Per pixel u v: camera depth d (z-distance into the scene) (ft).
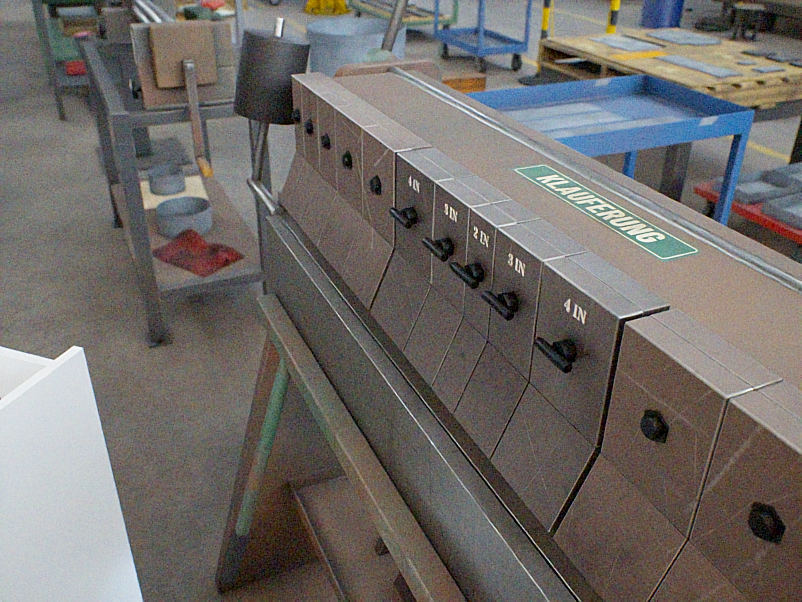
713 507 1.668
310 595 5.568
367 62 4.238
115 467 6.722
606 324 1.893
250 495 4.412
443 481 2.590
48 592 3.682
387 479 3.109
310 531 4.965
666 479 1.798
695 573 1.739
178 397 7.620
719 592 1.683
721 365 1.670
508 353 2.389
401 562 2.820
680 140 6.631
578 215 2.475
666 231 2.369
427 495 2.762
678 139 6.615
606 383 1.943
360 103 3.487
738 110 7.021
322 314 3.592
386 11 24.143
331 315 3.454
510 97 7.457
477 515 2.382
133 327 8.762
